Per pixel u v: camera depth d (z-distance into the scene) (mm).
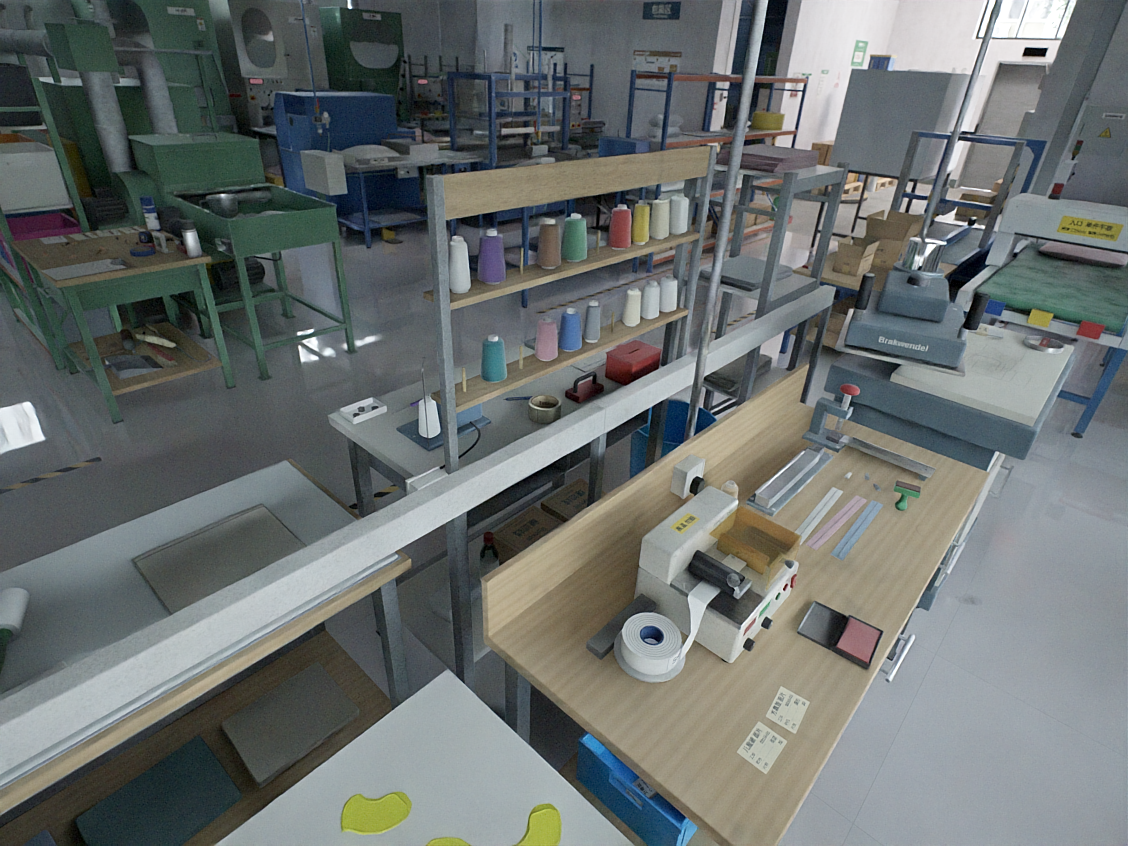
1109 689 2164
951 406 2003
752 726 1110
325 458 3167
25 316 4320
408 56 10658
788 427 2040
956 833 1730
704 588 1228
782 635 1291
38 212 4300
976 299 1761
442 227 1167
